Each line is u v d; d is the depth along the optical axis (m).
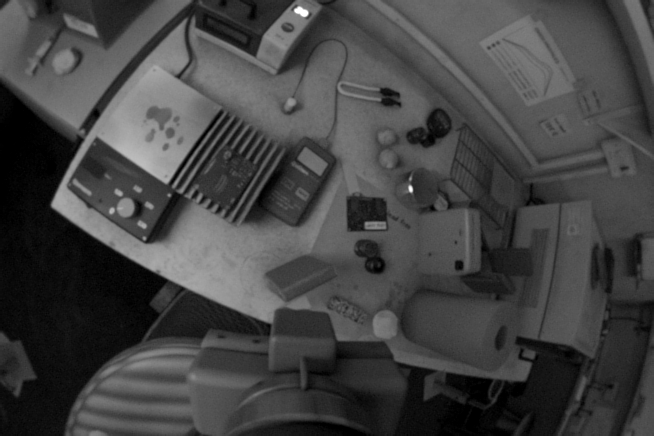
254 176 0.348
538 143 0.603
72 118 0.271
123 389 0.226
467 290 0.586
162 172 0.285
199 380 0.099
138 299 0.895
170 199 0.304
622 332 1.099
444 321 0.396
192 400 0.099
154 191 0.294
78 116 0.277
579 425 0.823
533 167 0.673
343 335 0.439
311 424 0.082
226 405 0.101
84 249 0.805
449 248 0.447
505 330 0.358
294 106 0.438
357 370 0.123
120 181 0.274
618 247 0.753
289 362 0.113
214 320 0.765
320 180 0.416
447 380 1.584
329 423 0.083
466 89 0.577
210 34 0.355
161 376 0.253
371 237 0.478
